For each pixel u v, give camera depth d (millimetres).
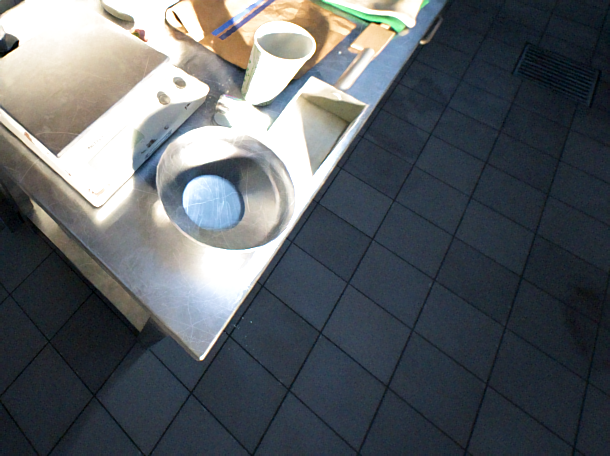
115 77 527
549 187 1362
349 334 1123
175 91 525
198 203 473
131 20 674
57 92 515
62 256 1286
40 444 1004
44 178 505
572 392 1025
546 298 1158
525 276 1196
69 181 477
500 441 973
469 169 1415
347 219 1322
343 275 1218
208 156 489
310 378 1065
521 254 1234
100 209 477
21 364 1110
